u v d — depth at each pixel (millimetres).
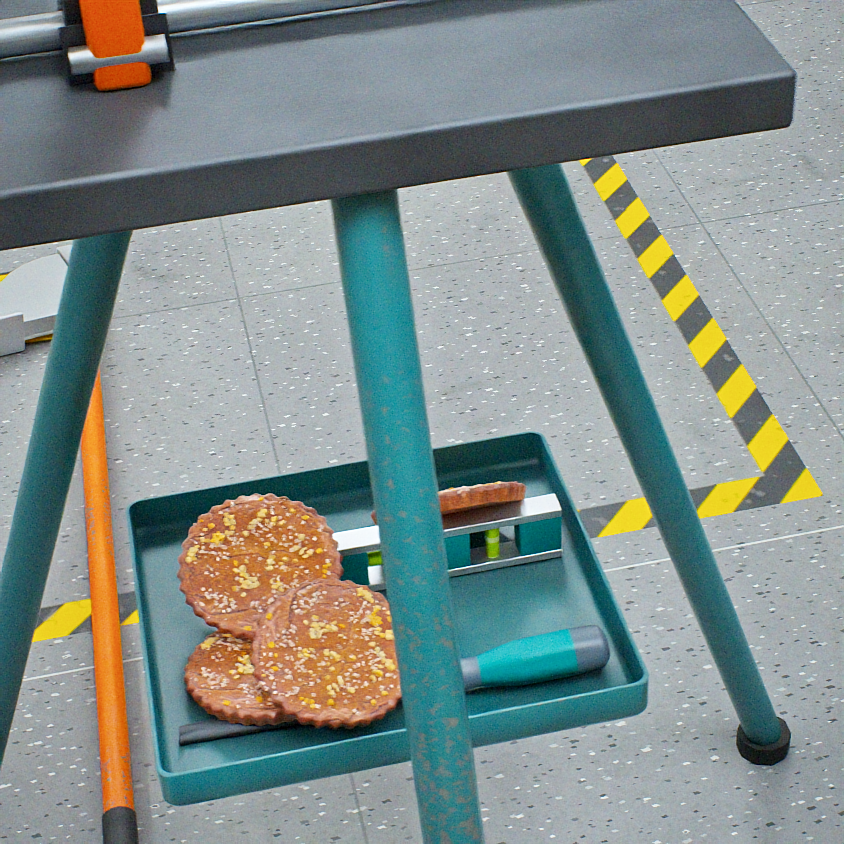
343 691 1068
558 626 1147
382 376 829
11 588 1202
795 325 2133
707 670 1689
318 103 802
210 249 2350
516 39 843
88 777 1628
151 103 812
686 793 1572
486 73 816
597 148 803
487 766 1610
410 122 783
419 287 2248
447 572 872
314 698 1063
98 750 1653
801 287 2197
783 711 1642
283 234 2370
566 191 1046
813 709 1642
